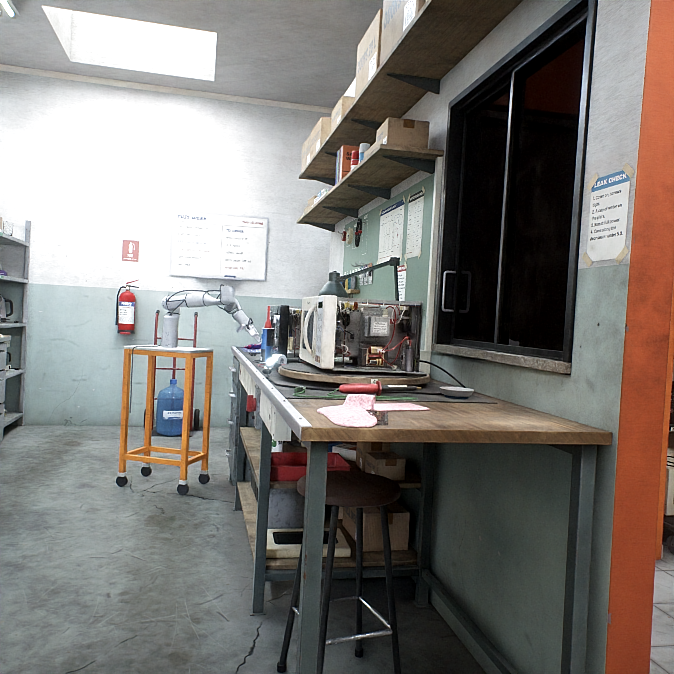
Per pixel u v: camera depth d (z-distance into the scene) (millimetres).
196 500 3788
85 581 2624
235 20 4520
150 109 5946
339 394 1929
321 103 6152
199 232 6072
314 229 6316
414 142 2654
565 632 1559
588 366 1615
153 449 4240
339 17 4389
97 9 4487
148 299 6013
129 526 3292
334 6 4240
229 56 5153
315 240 6323
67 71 5708
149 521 3381
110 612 2371
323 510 1392
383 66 2617
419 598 2543
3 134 5698
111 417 5990
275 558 2520
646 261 1487
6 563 2771
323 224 4762
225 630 2276
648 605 1527
